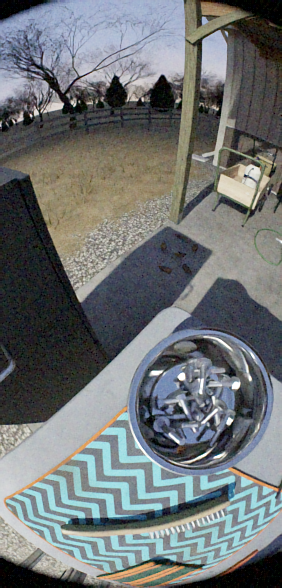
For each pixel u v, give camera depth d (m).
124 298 1.229
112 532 0.093
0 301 0.200
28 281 0.224
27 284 0.225
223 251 1.492
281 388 0.243
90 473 0.179
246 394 0.226
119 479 0.175
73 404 0.249
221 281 1.307
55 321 0.319
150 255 1.451
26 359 0.305
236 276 1.335
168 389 0.262
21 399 0.363
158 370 0.257
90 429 0.227
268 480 0.137
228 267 1.387
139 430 0.174
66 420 0.232
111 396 0.259
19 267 0.201
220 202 2.007
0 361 0.249
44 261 0.228
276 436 0.191
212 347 0.264
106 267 1.383
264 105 1.387
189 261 1.417
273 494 0.108
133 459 0.197
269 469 0.152
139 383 0.209
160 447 0.174
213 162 2.882
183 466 0.145
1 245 0.165
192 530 0.096
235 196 1.526
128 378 0.276
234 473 0.164
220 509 0.109
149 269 1.369
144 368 0.220
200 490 0.154
